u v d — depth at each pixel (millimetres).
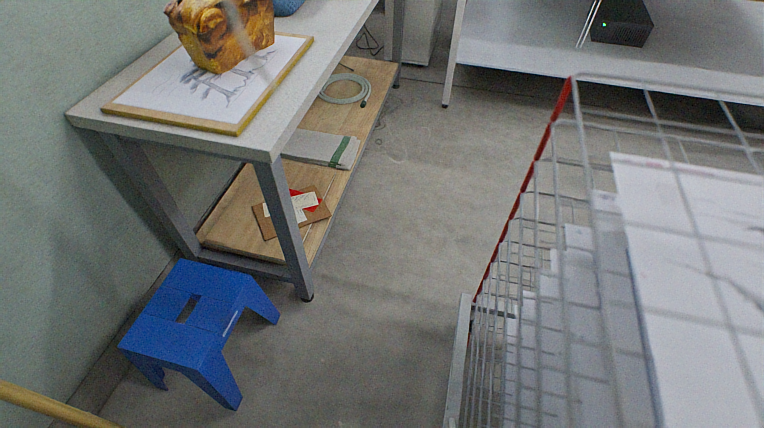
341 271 1210
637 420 372
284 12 974
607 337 270
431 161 1551
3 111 621
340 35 922
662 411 378
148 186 866
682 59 1661
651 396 387
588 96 1872
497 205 1399
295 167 1299
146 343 801
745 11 2000
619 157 508
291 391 977
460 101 1832
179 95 727
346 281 1187
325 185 1245
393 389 983
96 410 928
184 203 1103
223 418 935
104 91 755
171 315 843
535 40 1762
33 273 720
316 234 1129
